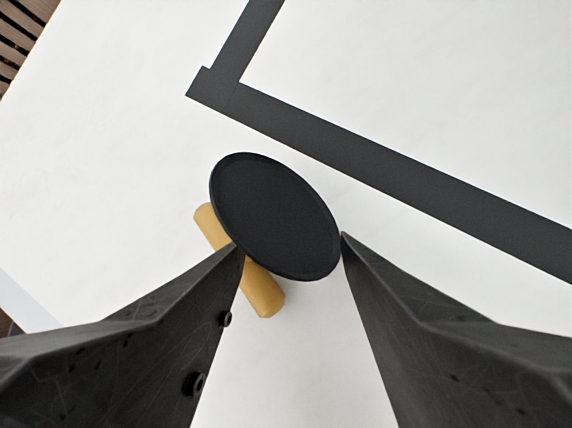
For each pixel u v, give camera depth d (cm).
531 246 11.8
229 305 8.3
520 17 13.1
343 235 9.0
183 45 17.0
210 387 13.8
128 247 15.9
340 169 13.9
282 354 13.3
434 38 13.8
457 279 12.2
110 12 18.7
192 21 17.1
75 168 17.5
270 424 13.0
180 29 17.2
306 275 7.9
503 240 12.0
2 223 18.2
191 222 15.3
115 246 16.1
